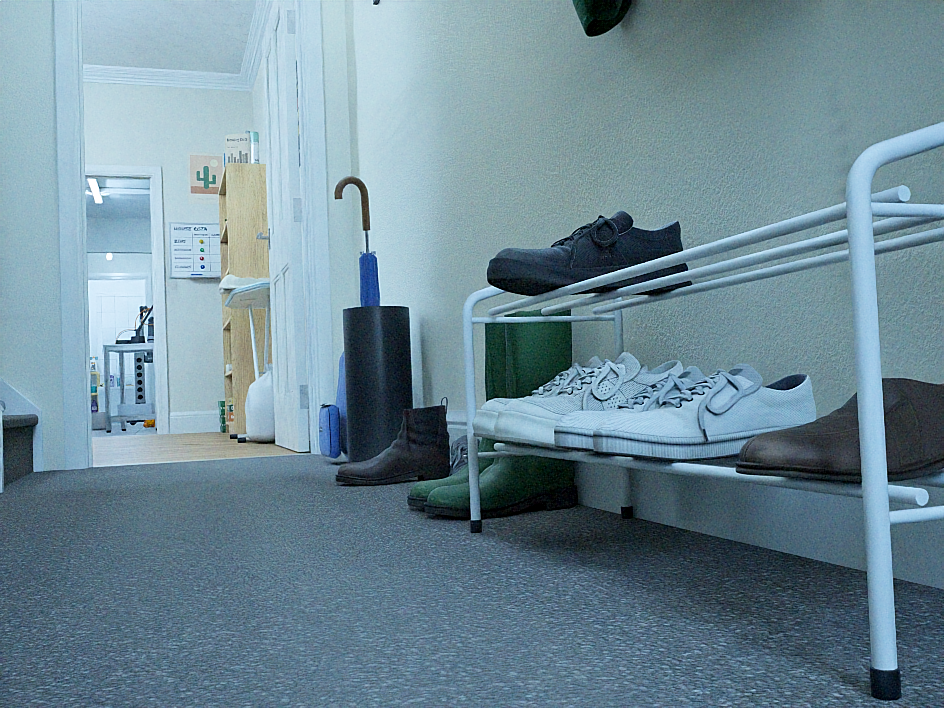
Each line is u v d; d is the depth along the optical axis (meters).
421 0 2.699
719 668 0.692
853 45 1.033
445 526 1.506
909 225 0.749
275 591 1.045
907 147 0.633
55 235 3.397
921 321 0.953
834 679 0.654
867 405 0.616
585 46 1.680
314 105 3.708
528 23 1.932
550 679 0.684
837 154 1.064
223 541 1.442
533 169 1.930
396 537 1.410
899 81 0.971
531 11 1.915
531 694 0.652
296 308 3.796
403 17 2.899
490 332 1.782
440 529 1.475
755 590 0.946
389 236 3.158
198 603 0.998
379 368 2.680
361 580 1.088
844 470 0.672
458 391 2.467
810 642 0.750
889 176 0.989
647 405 1.086
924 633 0.760
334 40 3.765
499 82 2.106
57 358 3.380
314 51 3.719
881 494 0.612
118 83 7.198
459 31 2.371
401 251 3.007
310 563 1.216
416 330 2.858
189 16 6.259
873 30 1.004
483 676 0.699
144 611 0.969
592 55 1.654
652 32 1.452
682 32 1.369
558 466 1.662
